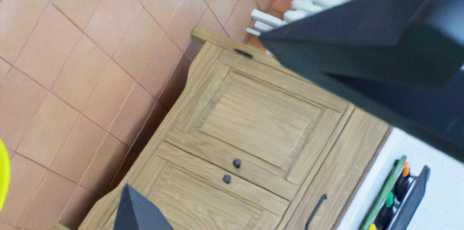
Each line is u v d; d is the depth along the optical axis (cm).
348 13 14.6
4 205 233.8
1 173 40.5
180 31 282.4
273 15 340.3
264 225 248.6
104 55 246.9
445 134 14.5
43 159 241.2
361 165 252.1
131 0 247.7
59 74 231.1
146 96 280.0
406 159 260.7
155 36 268.9
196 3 284.4
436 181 293.3
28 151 233.0
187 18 283.1
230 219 252.0
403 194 277.3
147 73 274.1
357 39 13.6
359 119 259.8
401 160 260.4
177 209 257.0
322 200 245.1
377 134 256.1
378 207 254.4
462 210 286.5
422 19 10.9
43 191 248.2
